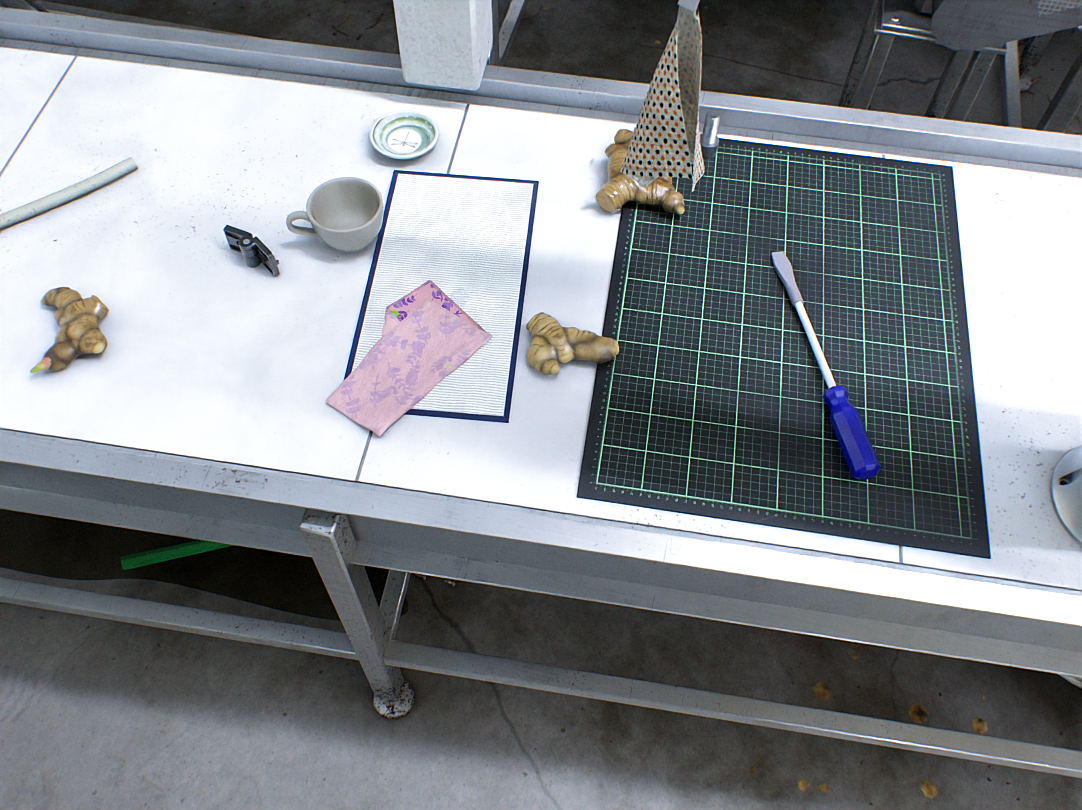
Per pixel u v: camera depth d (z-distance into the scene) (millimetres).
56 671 1684
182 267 1247
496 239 1279
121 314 1205
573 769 1613
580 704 1670
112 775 1594
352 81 1446
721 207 1317
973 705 1682
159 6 2672
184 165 1345
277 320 1204
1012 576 1039
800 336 1202
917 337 1205
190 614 1459
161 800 1575
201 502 1140
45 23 1458
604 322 1208
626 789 1597
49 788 1581
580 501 1077
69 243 1265
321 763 1610
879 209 1320
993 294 1248
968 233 1304
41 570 1783
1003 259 1280
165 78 1441
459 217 1299
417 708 1661
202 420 1125
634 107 1409
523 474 1094
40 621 1731
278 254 1262
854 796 1598
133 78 1440
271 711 1654
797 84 2547
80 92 1421
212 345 1182
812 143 1393
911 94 2534
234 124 1391
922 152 1387
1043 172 1370
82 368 1160
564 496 1080
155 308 1211
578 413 1139
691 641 1734
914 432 1130
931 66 2596
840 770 1620
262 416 1129
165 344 1181
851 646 1734
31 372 1136
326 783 1594
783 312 1222
